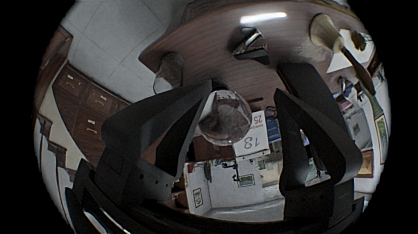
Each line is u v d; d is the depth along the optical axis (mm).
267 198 3211
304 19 87
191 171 3385
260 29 124
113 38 533
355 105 187
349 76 196
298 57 170
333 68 179
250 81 240
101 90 893
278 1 73
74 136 482
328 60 158
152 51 138
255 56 135
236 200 3645
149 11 466
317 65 184
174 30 120
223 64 189
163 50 143
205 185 4150
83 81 631
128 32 556
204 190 3934
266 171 7293
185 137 65
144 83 1143
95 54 556
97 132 775
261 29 124
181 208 1638
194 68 189
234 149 353
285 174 53
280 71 189
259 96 302
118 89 1092
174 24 221
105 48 571
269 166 7073
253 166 3948
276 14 95
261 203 3201
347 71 174
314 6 53
